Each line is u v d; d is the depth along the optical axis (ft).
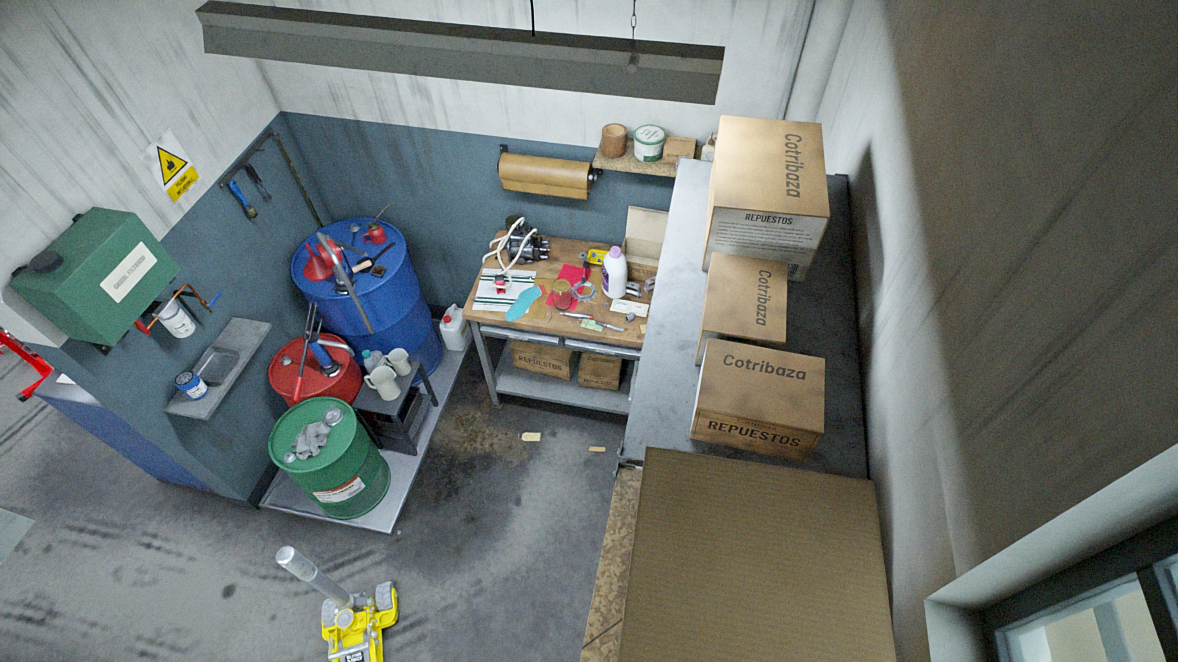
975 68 3.132
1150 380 1.675
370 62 4.596
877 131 4.748
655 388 4.086
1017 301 2.385
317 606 9.468
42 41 6.073
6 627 9.418
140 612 9.489
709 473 2.800
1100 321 1.905
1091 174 2.066
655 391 4.071
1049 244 2.237
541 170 8.673
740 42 7.139
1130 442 1.710
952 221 3.099
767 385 3.621
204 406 8.178
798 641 2.368
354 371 10.267
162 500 10.600
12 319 6.356
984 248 2.719
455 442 11.149
